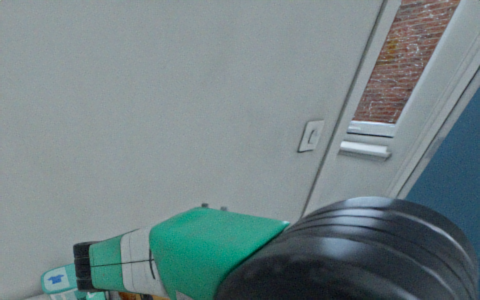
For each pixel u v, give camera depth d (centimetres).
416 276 7.3
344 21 62.8
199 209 17.3
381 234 8.8
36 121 47.8
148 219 72.9
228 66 57.1
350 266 7.4
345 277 7.4
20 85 43.8
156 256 16.3
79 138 52.7
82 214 63.1
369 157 163.5
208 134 65.0
